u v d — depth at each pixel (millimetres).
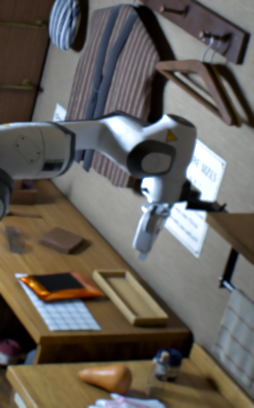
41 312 2867
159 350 2789
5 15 3698
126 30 3200
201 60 2894
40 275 3001
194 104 3026
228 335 2381
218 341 2410
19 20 3722
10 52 3749
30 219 3386
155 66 3078
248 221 2405
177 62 2984
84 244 3301
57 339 2783
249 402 2665
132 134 2490
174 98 3114
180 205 3042
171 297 3044
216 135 2926
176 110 3100
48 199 3552
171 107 3123
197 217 2967
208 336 2878
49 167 2354
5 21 3645
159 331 2902
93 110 3314
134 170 2470
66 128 2399
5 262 3091
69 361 2826
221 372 2776
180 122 2506
